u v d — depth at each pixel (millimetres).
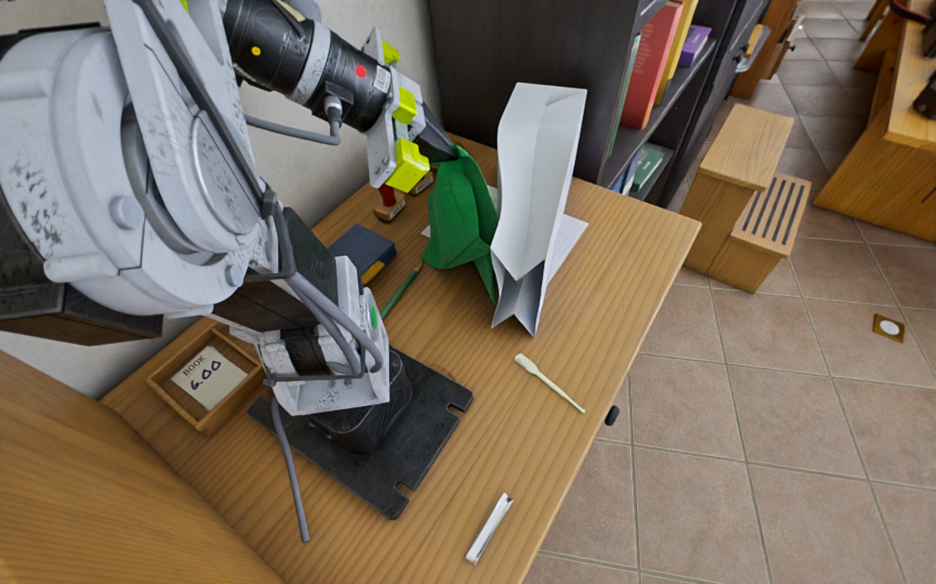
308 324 268
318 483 373
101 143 95
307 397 341
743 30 1243
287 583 329
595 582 1026
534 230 407
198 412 412
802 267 1579
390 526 350
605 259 515
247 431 404
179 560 223
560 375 425
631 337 448
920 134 1246
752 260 1422
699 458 1187
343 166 599
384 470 368
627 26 459
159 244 110
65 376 414
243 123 144
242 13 256
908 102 1349
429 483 369
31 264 96
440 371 433
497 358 440
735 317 1460
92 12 322
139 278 105
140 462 327
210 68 126
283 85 291
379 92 316
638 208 566
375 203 594
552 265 512
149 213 110
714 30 1062
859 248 1623
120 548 190
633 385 1326
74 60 94
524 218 421
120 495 242
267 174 504
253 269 172
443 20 581
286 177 528
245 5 256
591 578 1031
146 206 109
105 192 95
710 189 1337
